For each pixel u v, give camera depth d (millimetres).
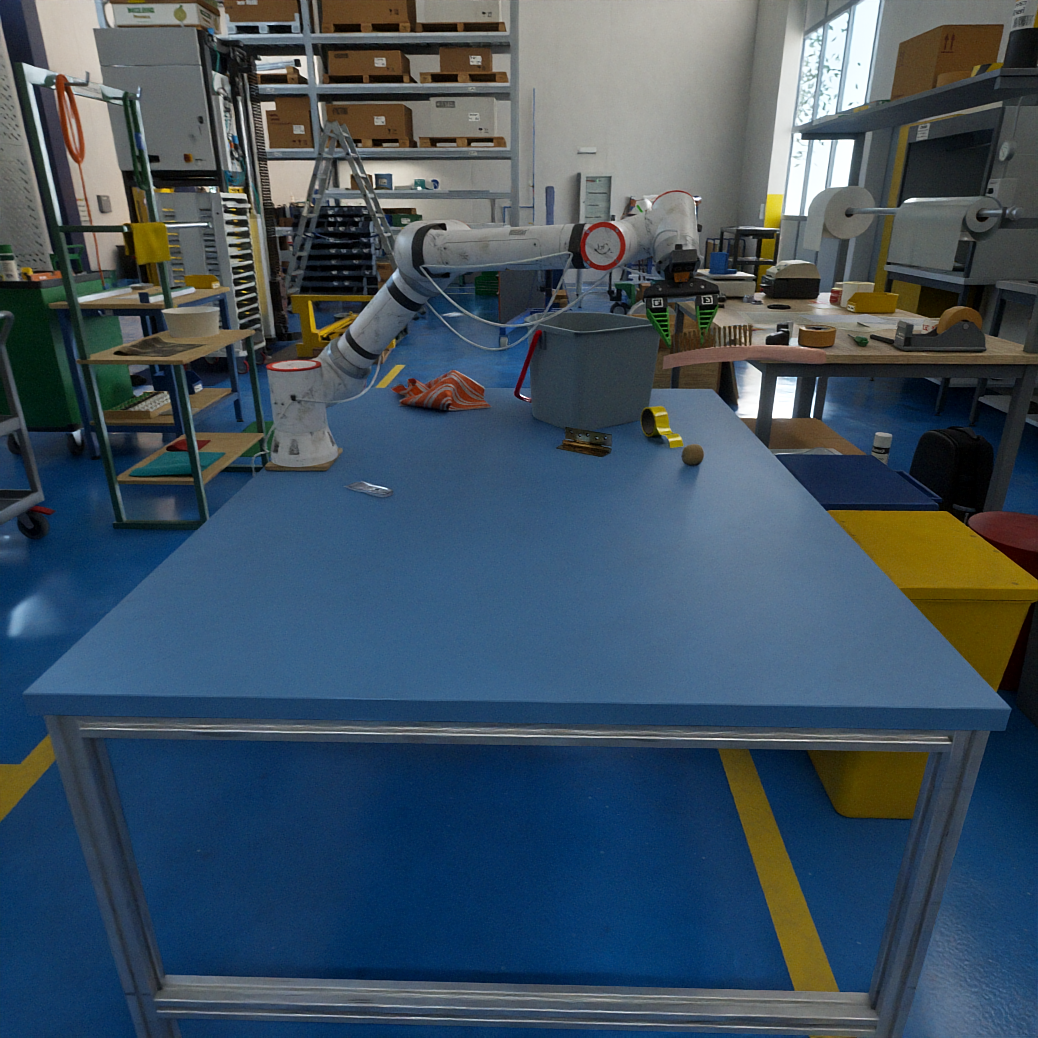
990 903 1532
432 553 1270
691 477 1624
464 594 1136
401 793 1824
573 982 1378
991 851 1656
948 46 2454
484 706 895
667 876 1596
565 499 1503
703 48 12555
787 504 1476
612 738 920
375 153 10678
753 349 1192
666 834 1703
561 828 1720
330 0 10054
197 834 1706
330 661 969
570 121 13029
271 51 10991
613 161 13244
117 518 3313
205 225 3558
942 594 1475
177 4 10112
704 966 1407
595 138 13116
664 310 1305
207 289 4566
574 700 891
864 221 3353
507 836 1698
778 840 1685
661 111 12926
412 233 1431
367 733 928
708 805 1785
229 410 5270
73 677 937
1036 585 1474
